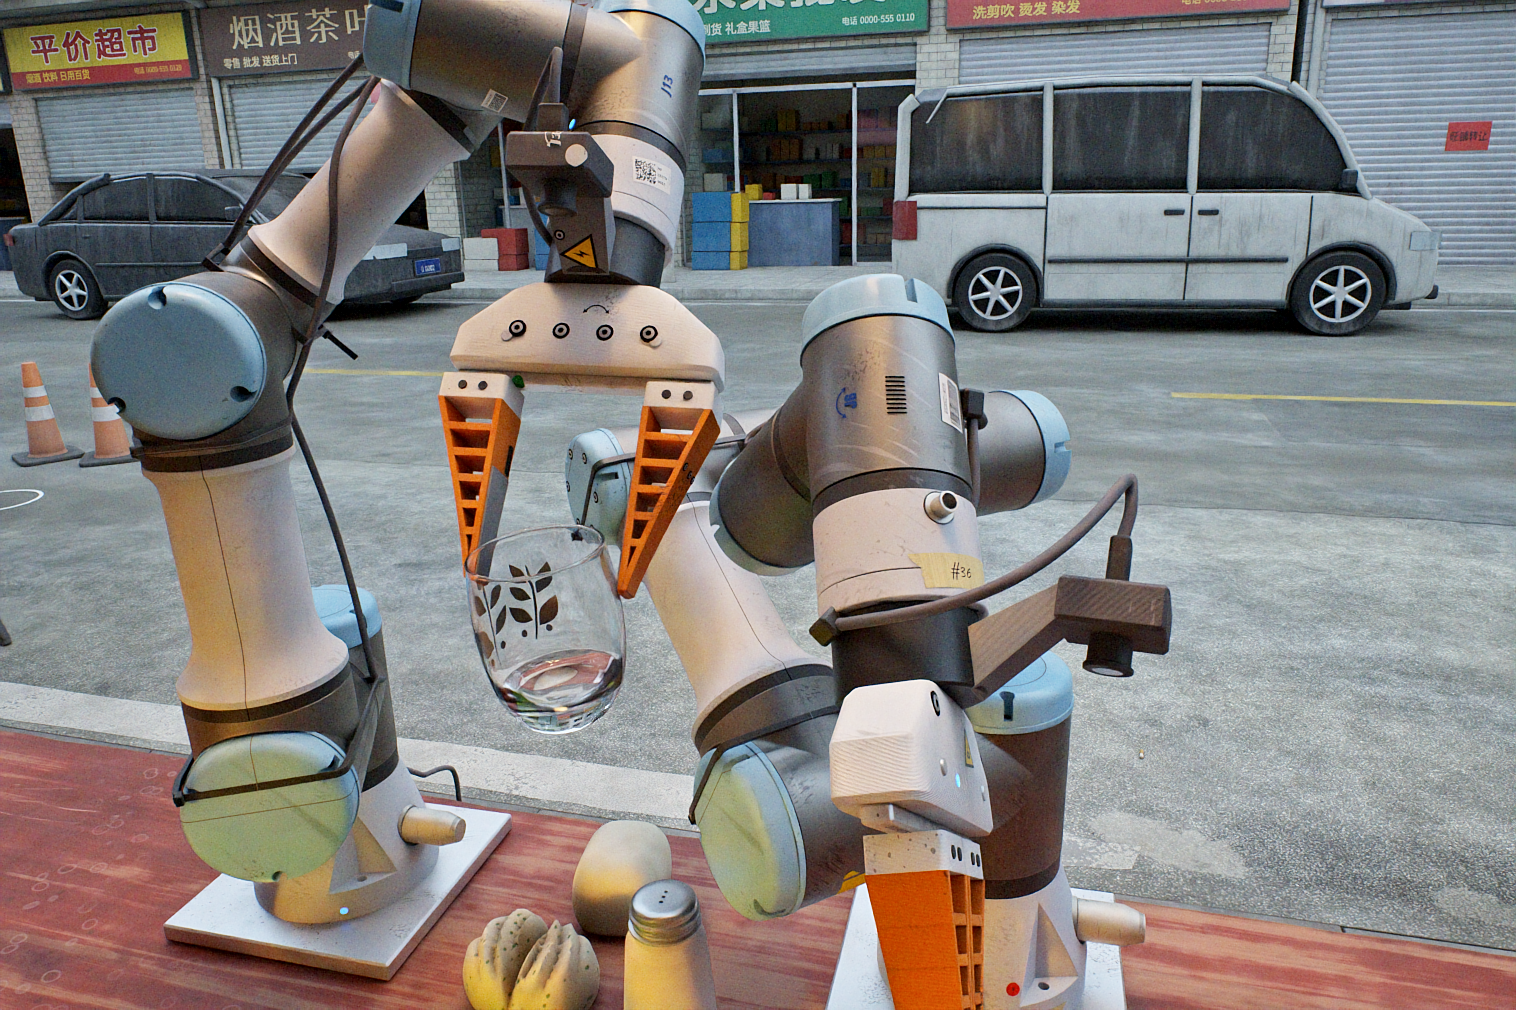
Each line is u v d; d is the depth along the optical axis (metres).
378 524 3.892
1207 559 3.332
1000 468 0.520
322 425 5.581
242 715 0.557
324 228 0.603
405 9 0.485
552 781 2.177
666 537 0.632
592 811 2.070
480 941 0.647
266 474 0.548
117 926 0.733
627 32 0.517
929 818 0.353
